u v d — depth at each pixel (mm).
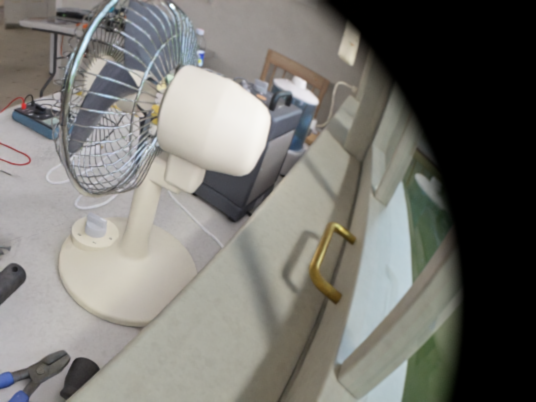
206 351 197
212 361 193
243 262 241
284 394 184
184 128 300
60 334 480
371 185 251
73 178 348
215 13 1565
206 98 276
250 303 219
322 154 391
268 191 657
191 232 611
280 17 1273
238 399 179
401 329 88
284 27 1303
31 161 728
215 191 621
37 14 4700
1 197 650
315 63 1314
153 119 883
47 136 777
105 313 484
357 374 114
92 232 530
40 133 793
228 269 236
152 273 504
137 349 197
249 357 195
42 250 570
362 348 113
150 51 328
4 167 712
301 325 209
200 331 205
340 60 1168
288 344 200
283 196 302
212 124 281
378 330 104
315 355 169
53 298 515
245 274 234
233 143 283
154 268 508
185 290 224
